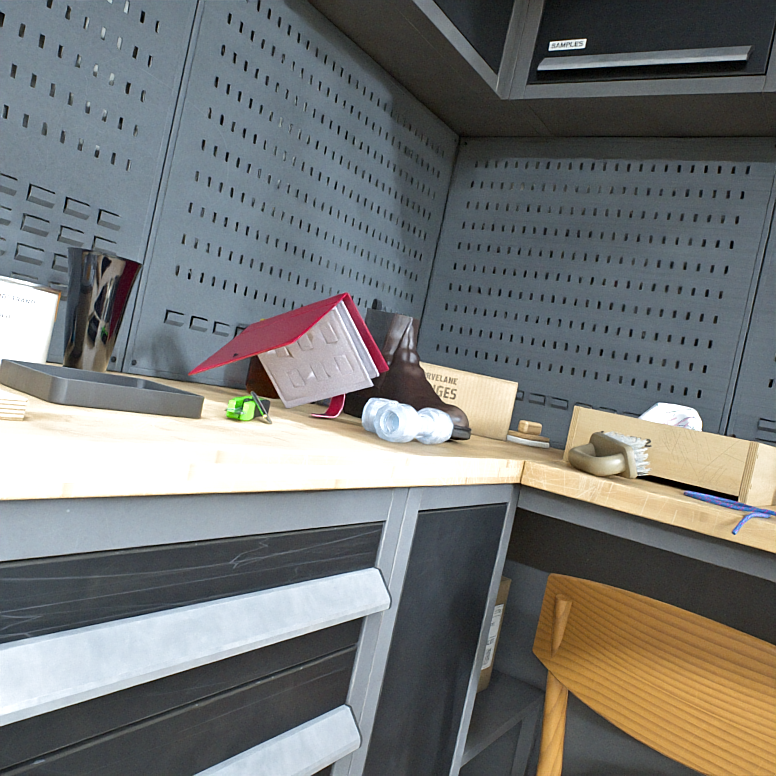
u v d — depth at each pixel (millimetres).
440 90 1531
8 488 402
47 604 452
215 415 758
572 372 1655
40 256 941
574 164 1617
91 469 444
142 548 509
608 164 1576
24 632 442
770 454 1128
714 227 1450
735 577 1427
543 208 1645
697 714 760
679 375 1458
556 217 1627
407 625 870
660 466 1132
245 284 1266
